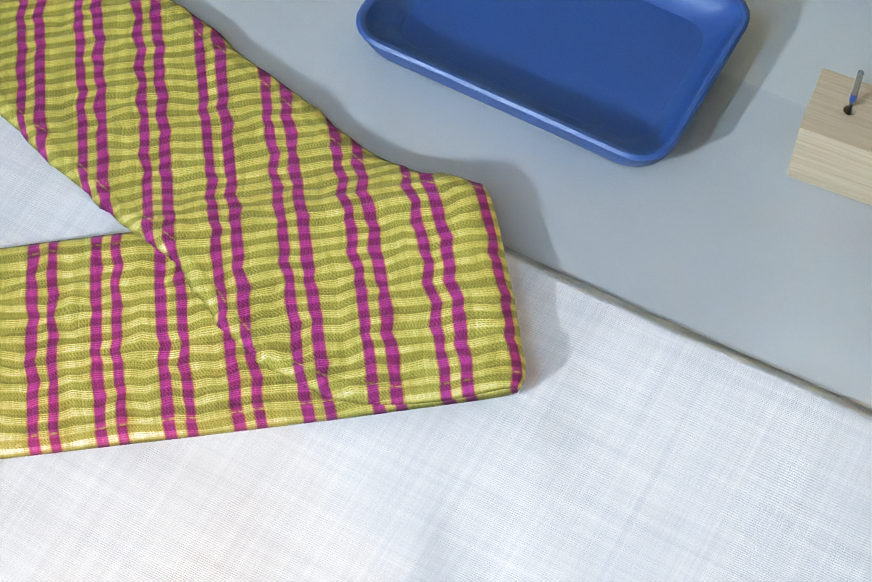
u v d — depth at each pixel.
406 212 0.464
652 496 0.426
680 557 0.417
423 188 0.469
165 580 0.419
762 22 0.508
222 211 0.466
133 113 0.491
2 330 0.453
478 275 0.452
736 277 0.462
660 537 0.420
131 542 0.425
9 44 0.507
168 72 0.499
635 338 0.451
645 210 0.474
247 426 0.438
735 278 0.461
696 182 0.478
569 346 0.450
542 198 0.477
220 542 0.424
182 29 0.508
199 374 0.444
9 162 0.488
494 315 0.445
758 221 0.471
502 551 0.420
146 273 0.461
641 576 0.415
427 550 0.421
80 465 0.437
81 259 0.464
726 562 0.416
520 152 0.486
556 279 0.462
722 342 0.451
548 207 0.476
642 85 0.492
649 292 0.460
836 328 0.452
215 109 0.491
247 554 0.422
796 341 0.451
